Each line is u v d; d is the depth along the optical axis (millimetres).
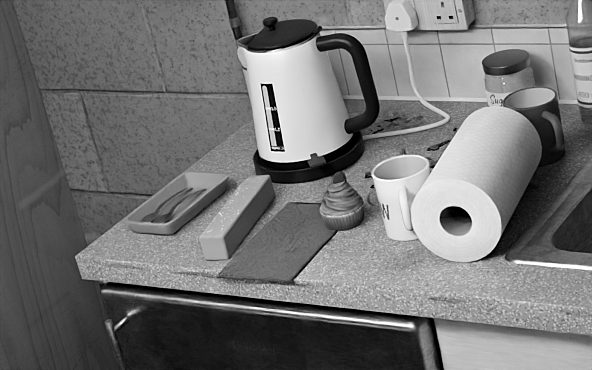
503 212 2040
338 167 2435
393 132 2515
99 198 3203
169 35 2891
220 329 2276
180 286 2279
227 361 2300
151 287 2344
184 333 2322
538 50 2470
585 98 2368
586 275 1974
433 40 2568
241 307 2233
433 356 2115
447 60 2572
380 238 2198
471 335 2076
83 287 3287
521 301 1952
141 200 3138
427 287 2038
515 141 2146
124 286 2368
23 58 3104
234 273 2197
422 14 2521
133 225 2387
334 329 2150
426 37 2573
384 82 2662
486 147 2104
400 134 2517
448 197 2041
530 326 1962
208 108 2923
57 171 3202
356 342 2139
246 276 2180
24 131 3117
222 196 2456
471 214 2040
